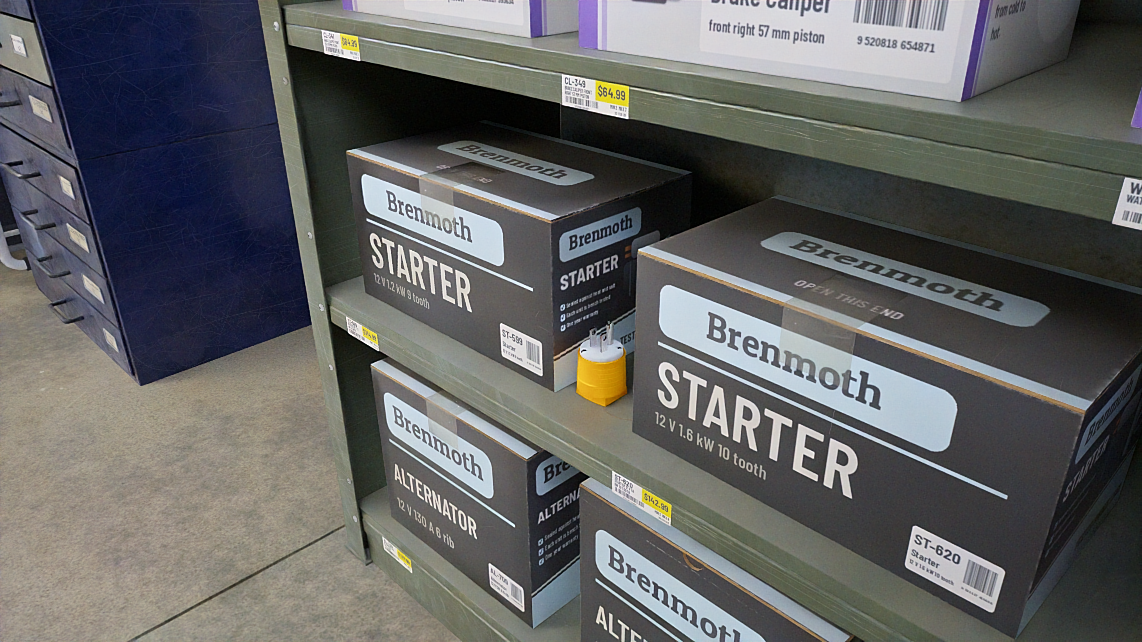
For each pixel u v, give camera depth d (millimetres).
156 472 1207
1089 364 437
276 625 951
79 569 1034
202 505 1140
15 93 1361
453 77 611
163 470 1211
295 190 844
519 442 770
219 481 1187
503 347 733
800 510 549
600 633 767
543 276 662
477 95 958
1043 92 409
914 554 495
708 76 456
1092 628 473
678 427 608
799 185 847
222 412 1345
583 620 781
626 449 629
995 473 441
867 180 793
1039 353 447
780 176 859
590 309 700
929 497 475
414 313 823
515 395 698
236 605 979
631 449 629
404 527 976
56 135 1267
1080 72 452
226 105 1373
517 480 769
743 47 461
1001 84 422
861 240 594
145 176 1319
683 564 647
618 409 678
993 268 548
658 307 584
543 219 641
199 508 1135
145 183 1322
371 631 942
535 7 573
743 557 557
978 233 736
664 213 730
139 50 1257
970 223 738
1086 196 343
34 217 1558
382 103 875
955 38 384
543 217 641
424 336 794
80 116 1230
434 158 788
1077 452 415
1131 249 656
